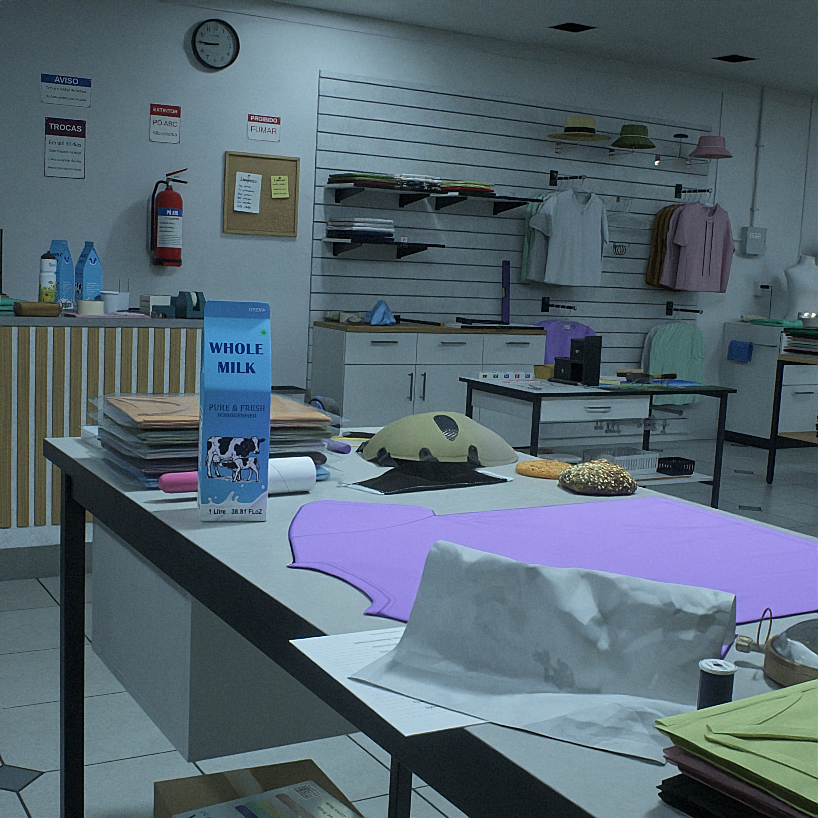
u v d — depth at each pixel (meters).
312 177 6.442
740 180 8.084
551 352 7.124
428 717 0.820
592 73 7.308
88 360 4.003
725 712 0.730
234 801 1.948
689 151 7.782
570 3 5.875
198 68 6.026
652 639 0.892
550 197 6.923
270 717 1.588
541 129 7.147
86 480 1.674
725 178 8.009
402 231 6.756
